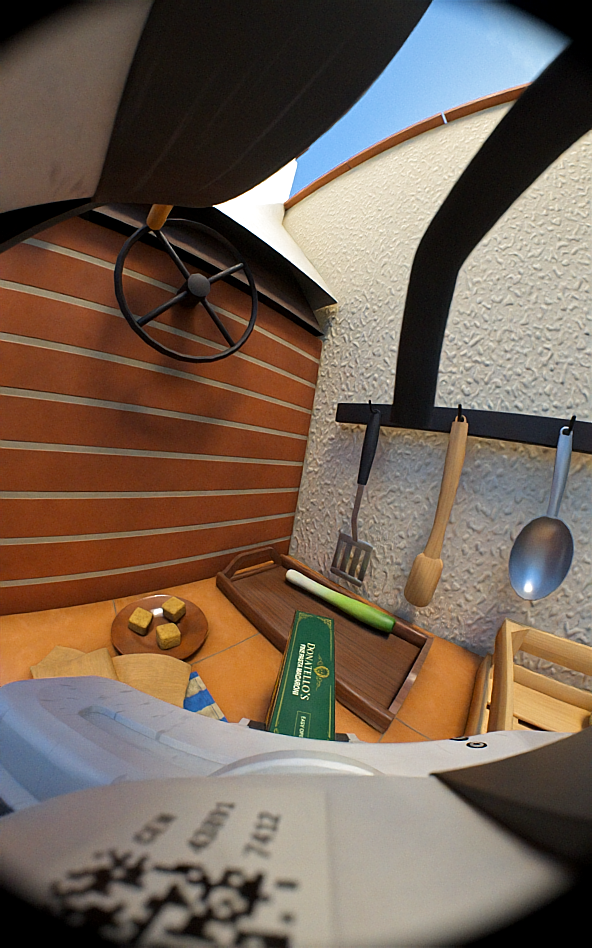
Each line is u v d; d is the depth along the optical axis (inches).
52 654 6.59
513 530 10.54
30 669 5.27
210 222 14.44
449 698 7.75
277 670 9.53
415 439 15.21
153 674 6.89
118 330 9.81
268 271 17.61
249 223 13.29
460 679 8.79
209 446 14.96
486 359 11.77
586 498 7.81
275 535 20.91
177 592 13.97
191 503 14.72
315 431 21.64
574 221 6.23
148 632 9.86
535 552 8.84
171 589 14.11
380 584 16.30
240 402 15.98
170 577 14.31
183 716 2.55
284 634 10.83
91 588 10.69
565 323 8.17
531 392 10.00
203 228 9.91
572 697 5.25
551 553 8.14
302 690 4.45
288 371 18.51
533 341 9.65
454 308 12.93
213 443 15.13
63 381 8.57
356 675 9.34
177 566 14.60
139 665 7.18
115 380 10.32
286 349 17.91
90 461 10.15
